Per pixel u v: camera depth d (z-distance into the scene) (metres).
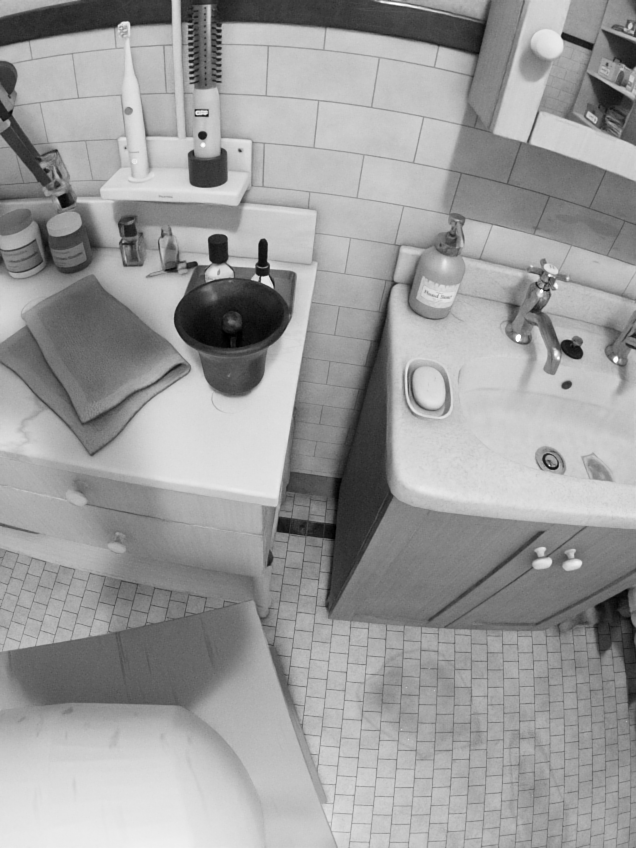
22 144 0.449
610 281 0.726
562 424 0.798
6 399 0.559
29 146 0.490
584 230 0.660
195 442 0.546
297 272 0.762
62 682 0.434
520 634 1.236
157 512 0.653
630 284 0.721
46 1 0.439
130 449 0.532
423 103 0.550
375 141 0.608
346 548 0.998
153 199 0.619
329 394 1.080
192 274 0.711
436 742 1.045
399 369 0.659
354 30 0.479
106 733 0.133
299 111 0.583
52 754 0.118
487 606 0.967
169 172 0.642
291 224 0.714
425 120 0.571
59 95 0.561
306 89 0.555
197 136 0.558
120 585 1.242
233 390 0.541
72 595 1.204
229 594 1.098
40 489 0.656
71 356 0.600
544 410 0.787
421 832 0.892
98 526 0.742
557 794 0.936
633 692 1.110
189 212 0.710
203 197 0.613
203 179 0.601
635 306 0.730
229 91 0.564
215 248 0.635
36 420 0.544
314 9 0.456
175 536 0.721
